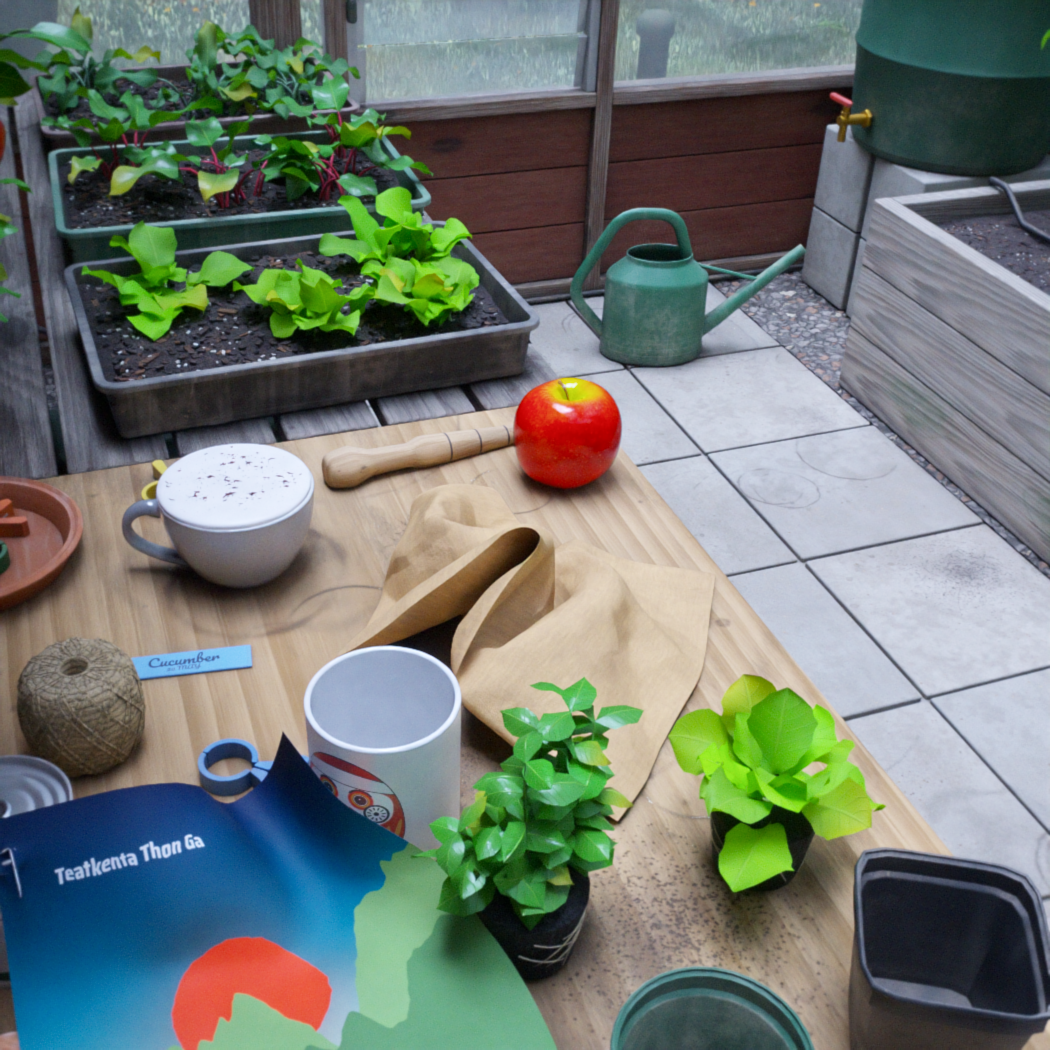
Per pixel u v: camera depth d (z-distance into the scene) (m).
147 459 0.970
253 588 0.843
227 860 0.592
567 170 2.947
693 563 0.882
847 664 2.023
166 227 1.205
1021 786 1.819
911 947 0.597
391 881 0.618
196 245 1.233
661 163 3.023
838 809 0.611
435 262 1.148
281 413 1.026
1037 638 2.095
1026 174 2.802
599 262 3.089
